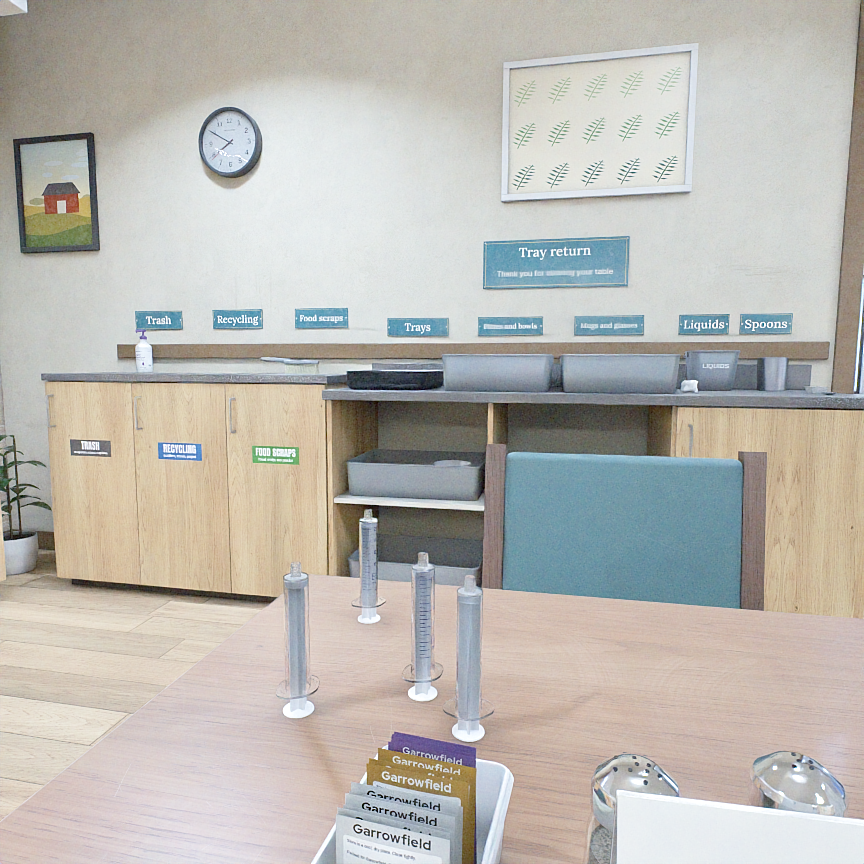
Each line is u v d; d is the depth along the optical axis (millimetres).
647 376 2035
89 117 2995
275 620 585
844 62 2306
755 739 401
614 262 2548
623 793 180
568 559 980
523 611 609
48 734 1662
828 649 529
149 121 2930
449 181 2661
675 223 2488
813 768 237
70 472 2648
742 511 943
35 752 1585
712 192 2447
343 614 599
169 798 344
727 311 2482
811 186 2372
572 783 358
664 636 554
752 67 2372
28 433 3268
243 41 2791
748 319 2463
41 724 1708
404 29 2634
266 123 2808
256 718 423
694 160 2449
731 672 489
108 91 2959
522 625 576
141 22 2886
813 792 229
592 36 2480
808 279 2408
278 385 2399
